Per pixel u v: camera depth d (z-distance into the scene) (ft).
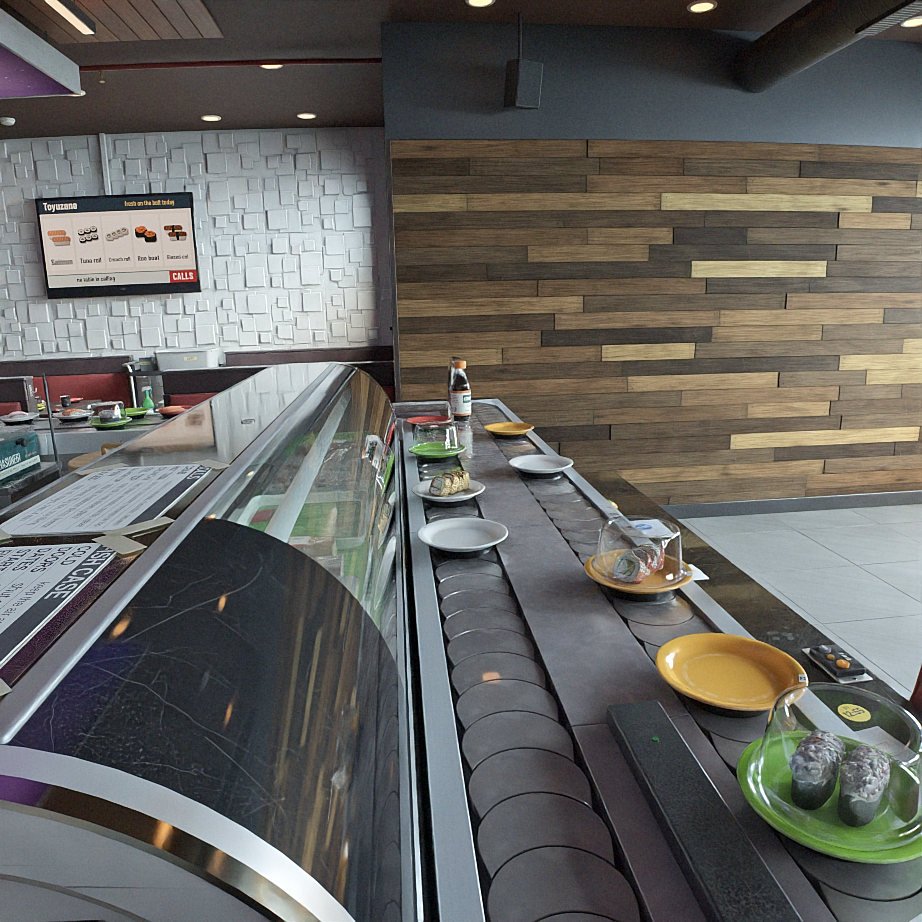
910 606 10.250
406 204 12.809
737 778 1.724
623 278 13.518
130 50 12.717
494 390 13.781
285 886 0.880
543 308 13.493
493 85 12.433
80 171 18.901
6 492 5.627
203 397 14.331
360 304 20.487
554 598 3.025
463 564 3.481
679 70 12.654
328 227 19.899
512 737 2.083
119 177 19.070
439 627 2.784
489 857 1.620
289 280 20.179
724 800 1.760
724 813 1.623
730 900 1.375
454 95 12.414
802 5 11.363
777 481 14.809
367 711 1.484
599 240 13.286
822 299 13.949
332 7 11.303
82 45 12.289
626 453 14.332
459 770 1.919
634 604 2.973
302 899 0.888
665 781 1.746
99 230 19.022
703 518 14.753
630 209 13.201
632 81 12.629
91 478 2.182
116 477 2.187
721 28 12.480
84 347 20.062
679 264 13.519
